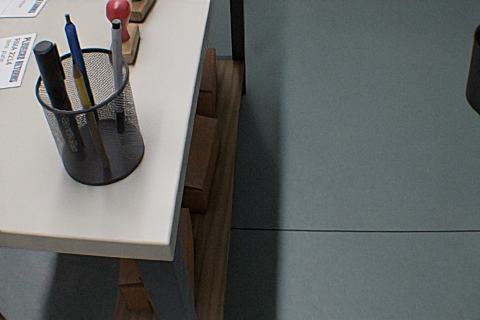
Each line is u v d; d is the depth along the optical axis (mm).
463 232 1507
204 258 1296
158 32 664
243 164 1692
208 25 700
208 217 1374
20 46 656
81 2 718
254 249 1494
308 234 1523
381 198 1597
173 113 570
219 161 1492
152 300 617
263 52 2043
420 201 1586
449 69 1980
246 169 1679
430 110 1835
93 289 1412
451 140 1743
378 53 2038
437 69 1979
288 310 1371
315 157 1705
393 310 1358
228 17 2197
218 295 1231
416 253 1469
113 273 1446
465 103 1858
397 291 1394
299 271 1446
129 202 497
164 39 654
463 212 1553
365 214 1562
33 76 618
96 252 489
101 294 1403
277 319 1355
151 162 527
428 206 1573
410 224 1533
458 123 1794
